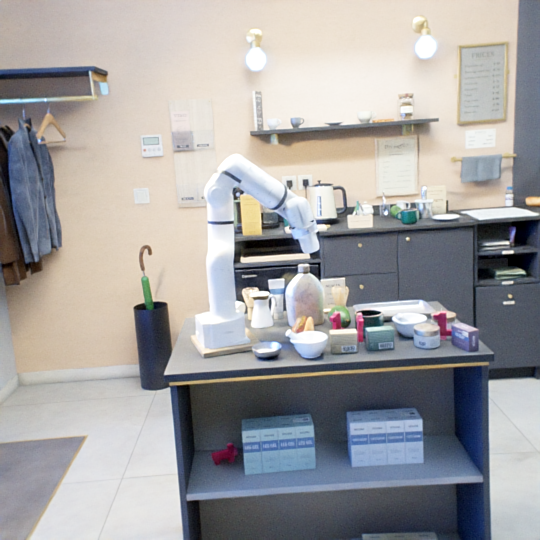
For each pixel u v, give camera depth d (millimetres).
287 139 3764
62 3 3601
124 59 3661
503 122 3774
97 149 3753
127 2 3606
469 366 1898
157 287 3918
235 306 1945
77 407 3624
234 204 3543
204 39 3649
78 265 3881
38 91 3686
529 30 3663
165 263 3890
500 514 2432
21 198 3285
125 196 3808
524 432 3031
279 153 3778
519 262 3730
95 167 3772
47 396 3814
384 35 3667
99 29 3629
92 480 2844
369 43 3673
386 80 3713
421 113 3753
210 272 1904
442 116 3759
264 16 3633
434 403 2083
